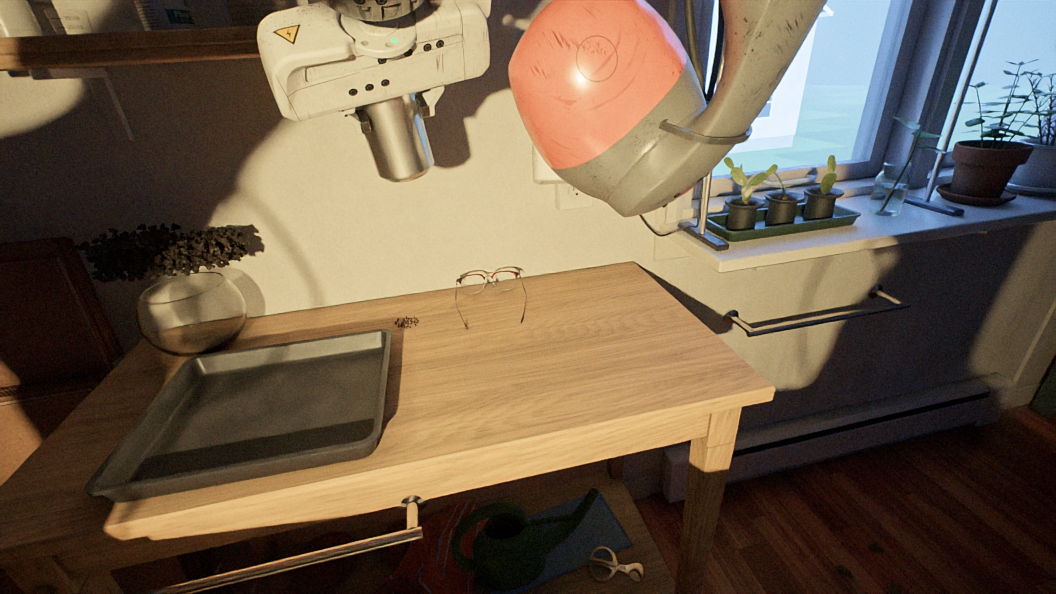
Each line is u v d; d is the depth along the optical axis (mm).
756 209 917
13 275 760
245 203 838
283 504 544
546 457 652
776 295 1220
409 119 498
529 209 964
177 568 924
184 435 622
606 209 1003
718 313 1202
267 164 819
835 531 1319
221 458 581
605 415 618
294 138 811
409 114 497
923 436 1610
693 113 331
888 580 1193
